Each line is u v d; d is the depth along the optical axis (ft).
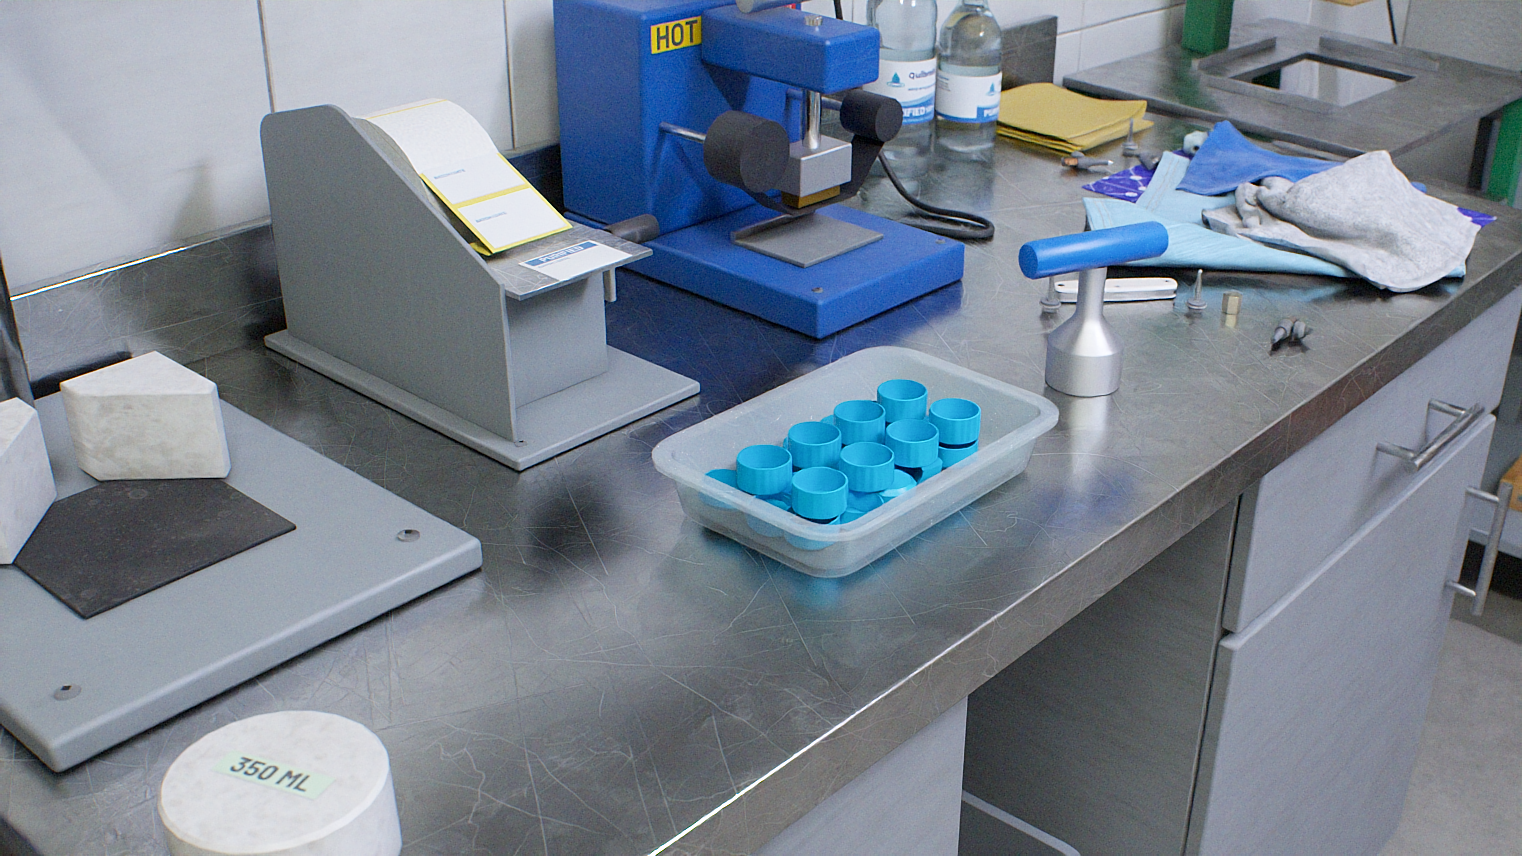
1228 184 4.881
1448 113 5.827
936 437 3.071
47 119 3.048
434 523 2.800
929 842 2.995
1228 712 4.099
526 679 2.522
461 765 2.328
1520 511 7.942
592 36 3.798
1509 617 8.200
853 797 2.713
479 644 2.595
